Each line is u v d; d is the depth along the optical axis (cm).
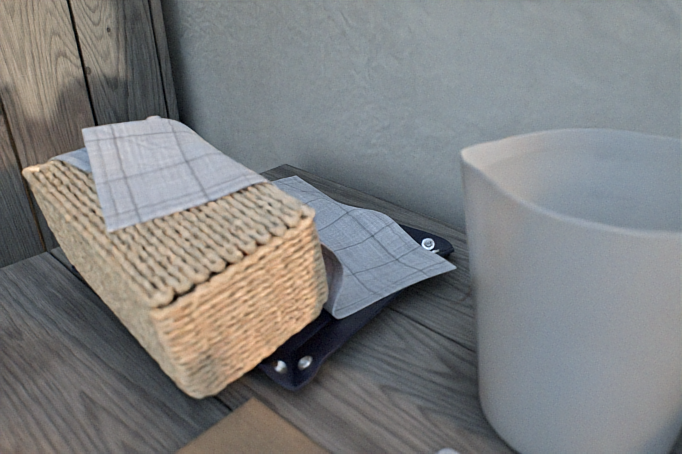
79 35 82.6
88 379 43.0
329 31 70.8
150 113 94.0
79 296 52.9
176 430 38.3
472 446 36.4
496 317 33.2
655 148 36.3
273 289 38.7
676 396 30.4
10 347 46.6
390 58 65.5
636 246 25.5
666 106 46.9
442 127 63.7
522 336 31.5
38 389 42.2
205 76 94.0
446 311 49.2
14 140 80.7
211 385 38.2
